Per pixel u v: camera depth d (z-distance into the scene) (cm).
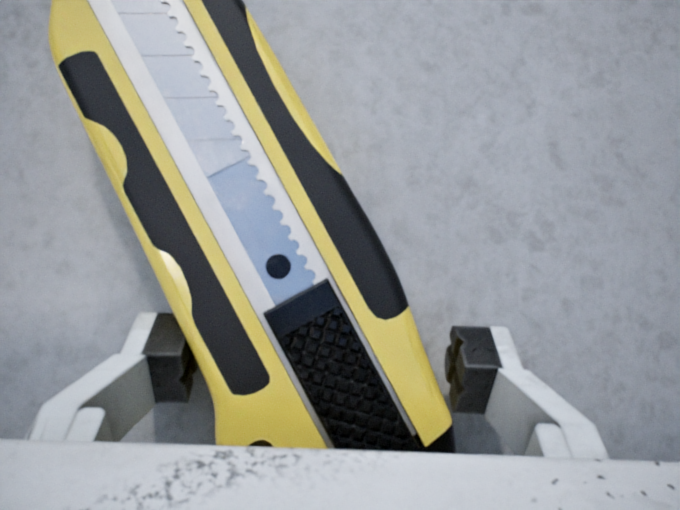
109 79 14.3
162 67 14.7
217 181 14.6
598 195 18.1
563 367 17.4
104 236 16.4
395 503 9.9
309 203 14.5
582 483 10.5
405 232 17.3
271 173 14.7
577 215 17.9
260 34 14.9
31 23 16.7
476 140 17.8
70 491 9.8
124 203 14.2
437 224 17.4
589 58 18.5
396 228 17.3
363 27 17.7
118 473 10.1
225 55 14.6
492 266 17.5
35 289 16.0
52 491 9.8
